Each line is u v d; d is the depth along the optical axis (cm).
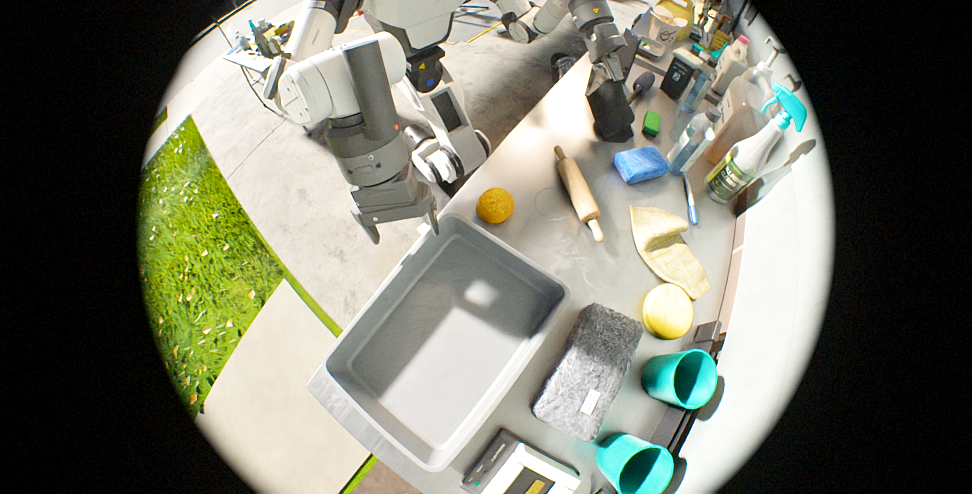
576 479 26.5
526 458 28.4
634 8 311.4
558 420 31.3
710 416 28.1
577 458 32.8
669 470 23.2
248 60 135.2
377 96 21.7
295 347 119.0
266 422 98.8
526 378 39.4
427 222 134.2
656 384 32.4
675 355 32.2
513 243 49.9
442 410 37.2
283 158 183.0
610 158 58.3
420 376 39.7
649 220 50.3
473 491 29.5
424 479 32.1
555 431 35.2
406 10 50.2
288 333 122.4
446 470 32.9
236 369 110.9
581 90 69.9
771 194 39.2
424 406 37.5
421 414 36.9
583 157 58.5
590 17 44.4
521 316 43.7
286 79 19.9
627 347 34.8
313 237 149.3
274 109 219.0
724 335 36.5
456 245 49.8
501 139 176.2
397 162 30.1
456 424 36.2
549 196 54.1
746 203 48.0
